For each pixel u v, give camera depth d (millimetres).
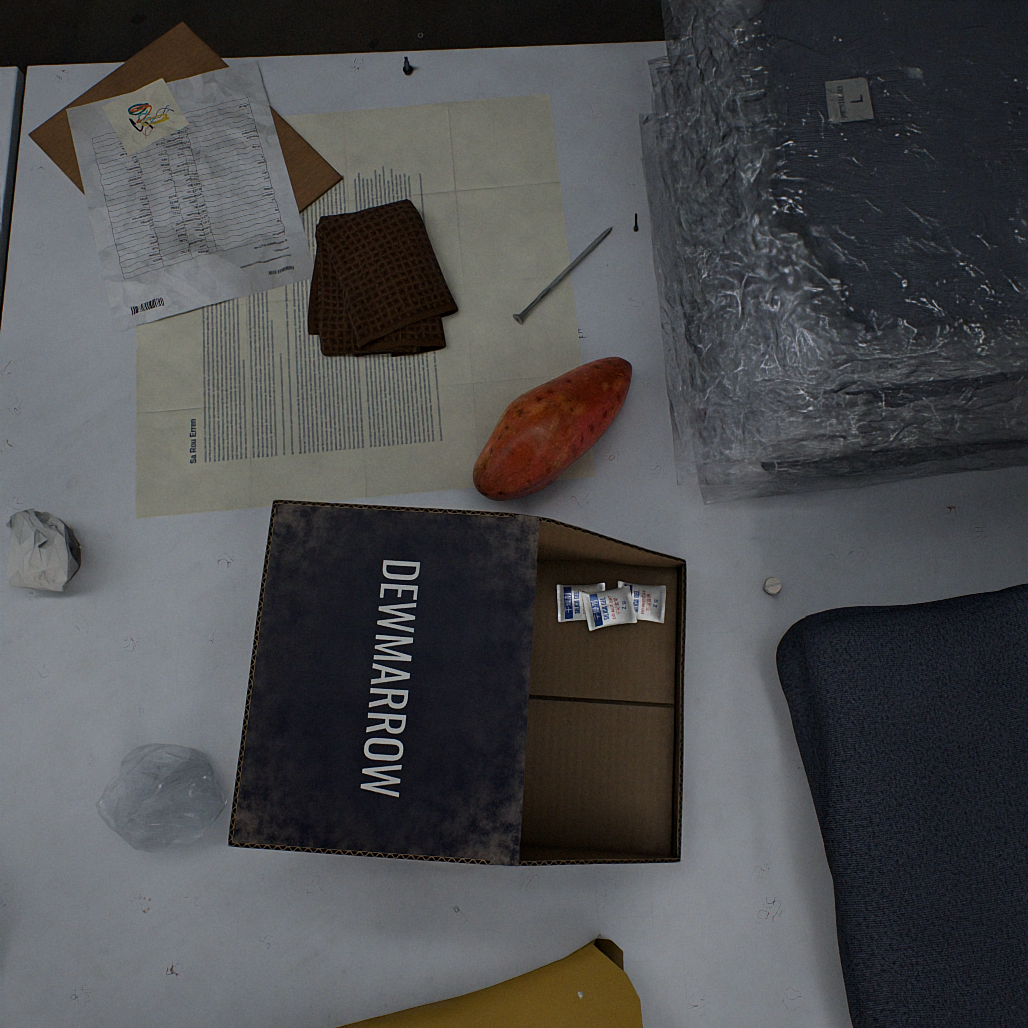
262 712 728
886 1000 717
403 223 969
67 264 1002
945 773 749
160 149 1028
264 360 973
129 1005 824
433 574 753
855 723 761
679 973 827
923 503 930
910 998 711
